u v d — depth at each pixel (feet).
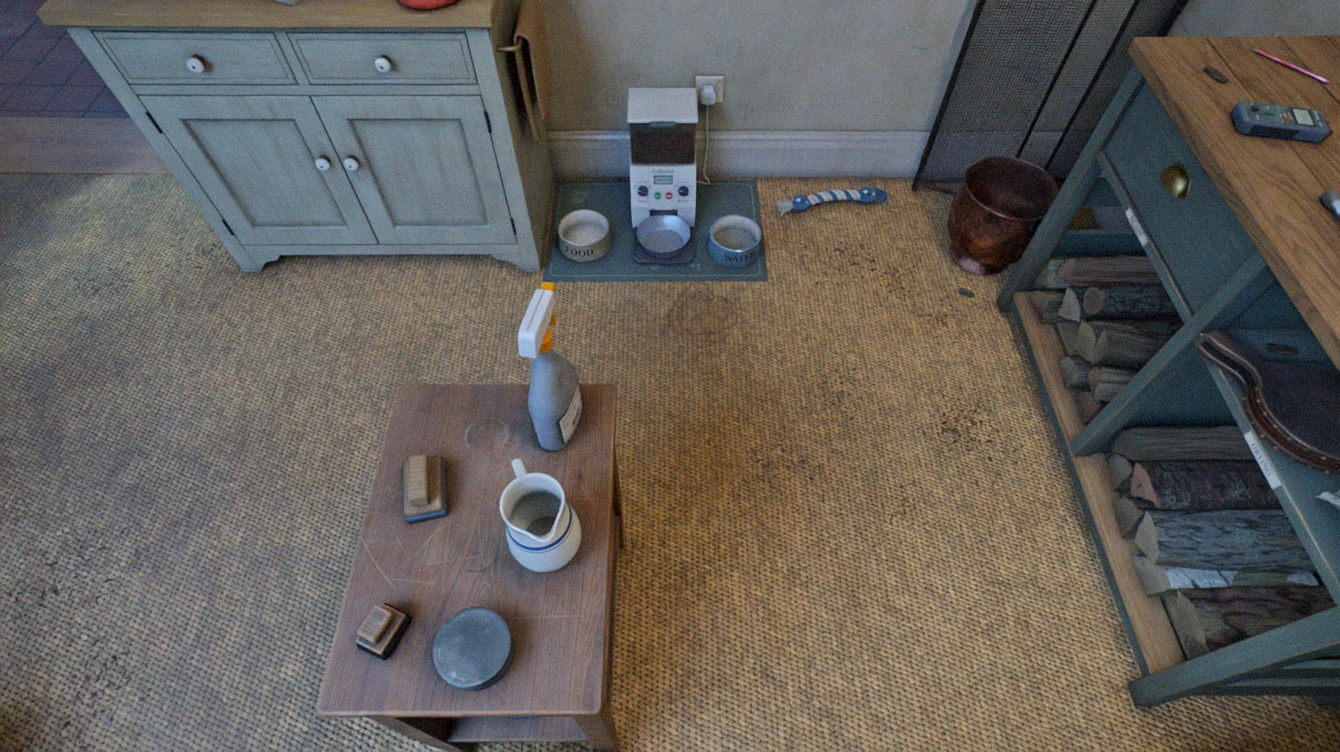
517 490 2.970
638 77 6.879
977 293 6.861
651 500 5.616
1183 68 4.471
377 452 5.848
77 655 4.929
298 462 5.792
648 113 6.468
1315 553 3.453
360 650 3.014
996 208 7.125
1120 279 5.887
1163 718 4.722
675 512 5.559
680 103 6.556
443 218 6.426
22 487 5.654
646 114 6.459
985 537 5.446
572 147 7.476
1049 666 4.907
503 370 6.323
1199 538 4.698
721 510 5.570
